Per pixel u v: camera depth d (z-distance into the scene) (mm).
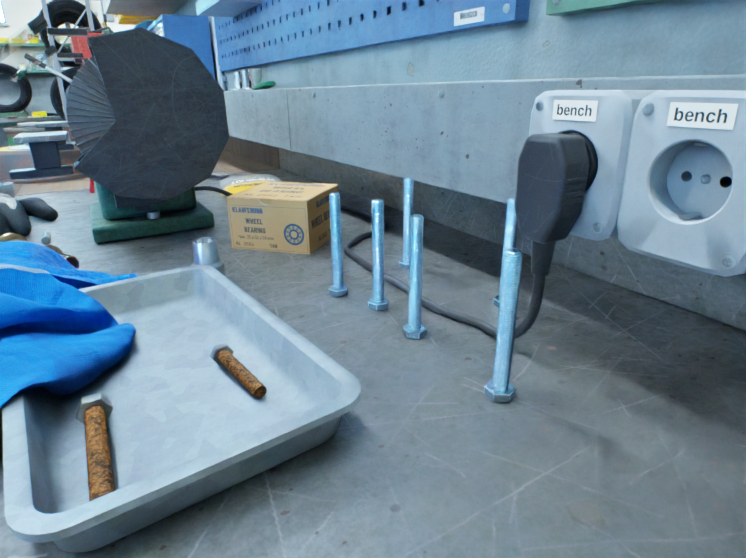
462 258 527
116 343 319
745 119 203
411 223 329
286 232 545
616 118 253
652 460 236
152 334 367
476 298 425
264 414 274
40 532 165
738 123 205
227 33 1314
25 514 172
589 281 459
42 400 282
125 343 327
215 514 209
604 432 256
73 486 223
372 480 227
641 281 424
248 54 1197
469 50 575
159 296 407
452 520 205
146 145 509
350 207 737
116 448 248
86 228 672
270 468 235
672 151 241
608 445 247
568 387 296
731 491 215
